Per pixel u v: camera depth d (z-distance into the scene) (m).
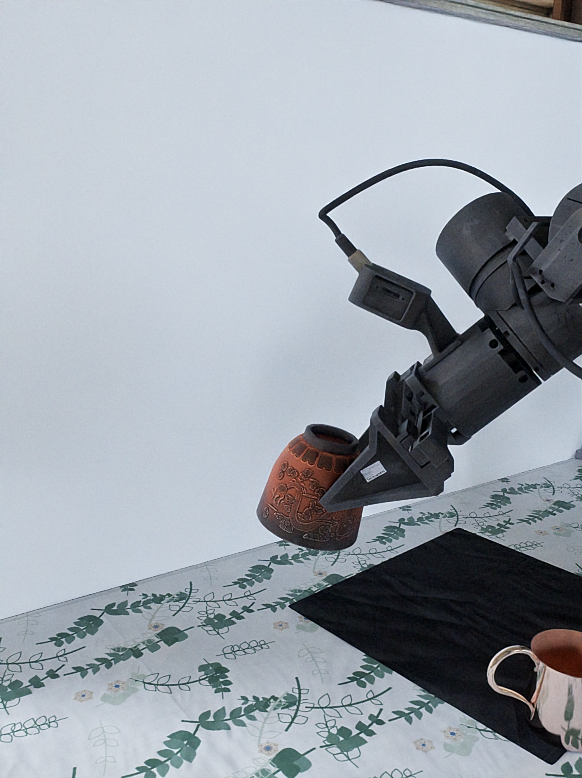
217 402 1.054
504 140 1.259
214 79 0.948
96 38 0.857
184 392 1.021
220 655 0.886
